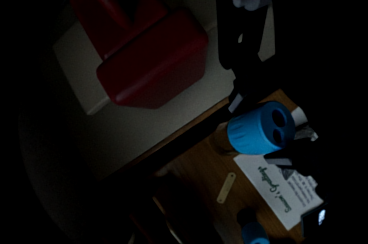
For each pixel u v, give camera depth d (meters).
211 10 0.218
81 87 0.239
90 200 0.289
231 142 0.134
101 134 0.303
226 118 0.500
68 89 0.309
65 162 0.290
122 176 0.431
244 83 0.086
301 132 0.254
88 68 0.237
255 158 0.286
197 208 0.298
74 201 0.256
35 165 0.224
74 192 0.268
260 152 0.113
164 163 0.307
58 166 0.269
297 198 0.280
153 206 0.280
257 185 0.286
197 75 0.229
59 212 0.215
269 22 0.269
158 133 0.292
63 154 0.297
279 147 0.100
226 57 0.088
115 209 0.332
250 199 0.289
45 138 0.276
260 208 0.287
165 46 0.137
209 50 0.281
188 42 0.136
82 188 0.290
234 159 0.290
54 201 0.219
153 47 0.138
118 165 0.301
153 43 0.138
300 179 0.279
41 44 0.316
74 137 0.309
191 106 0.286
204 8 0.219
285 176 0.275
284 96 0.279
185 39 0.135
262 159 0.285
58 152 0.288
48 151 0.266
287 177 0.274
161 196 0.251
